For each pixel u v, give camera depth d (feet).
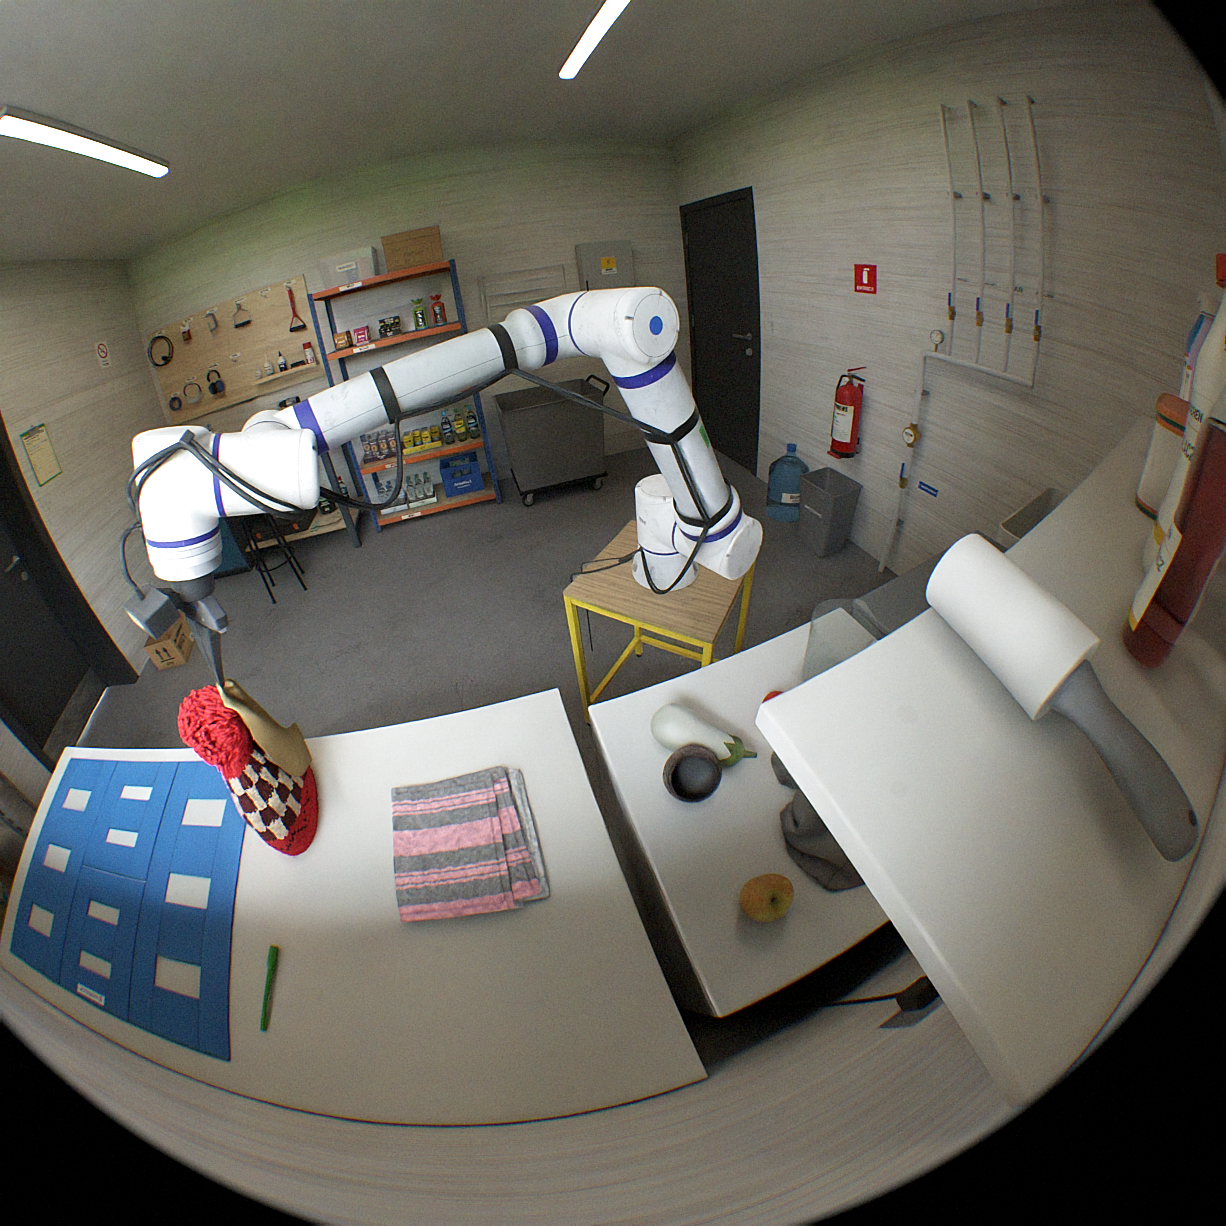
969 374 4.397
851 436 6.680
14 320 3.554
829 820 0.440
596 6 3.346
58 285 4.658
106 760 1.856
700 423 2.628
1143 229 1.225
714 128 7.697
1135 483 0.770
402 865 1.557
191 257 7.639
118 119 2.315
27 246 3.202
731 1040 1.009
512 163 8.941
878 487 6.694
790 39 3.776
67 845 1.097
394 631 7.249
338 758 2.200
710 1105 0.380
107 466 6.526
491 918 1.380
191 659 6.692
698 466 2.732
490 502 11.220
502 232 9.656
